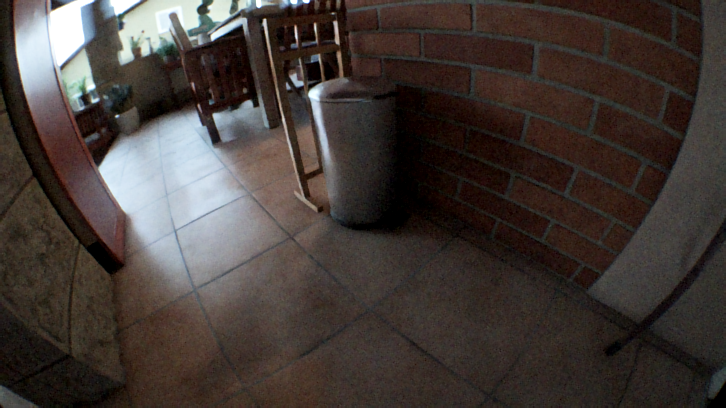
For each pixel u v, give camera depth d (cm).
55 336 18.0
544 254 51.2
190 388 33.6
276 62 55.9
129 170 128.6
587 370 27.4
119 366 31.9
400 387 35.9
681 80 13.1
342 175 61.7
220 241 71.7
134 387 29.7
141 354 37.9
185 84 290.7
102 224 59.6
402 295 53.5
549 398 26.1
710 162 12.0
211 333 46.1
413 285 55.4
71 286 33.4
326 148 59.4
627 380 19.9
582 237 41.5
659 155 22.0
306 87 65.2
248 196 90.6
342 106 50.4
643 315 28.4
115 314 46.0
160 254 67.2
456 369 37.2
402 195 83.7
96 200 61.6
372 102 50.5
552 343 36.0
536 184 47.0
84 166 59.0
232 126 163.8
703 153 13.1
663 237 23.8
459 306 49.1
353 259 63.6
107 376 25.9
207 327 47.3
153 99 267.8
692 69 10.1
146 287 55.7
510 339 39.9
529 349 36.7
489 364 36.5
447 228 69.4
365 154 57.4
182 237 73.8
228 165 113.6
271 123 145.8
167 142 160.4
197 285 57.7
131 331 42.7
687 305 16.8
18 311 11.4
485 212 61.8
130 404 25.4
